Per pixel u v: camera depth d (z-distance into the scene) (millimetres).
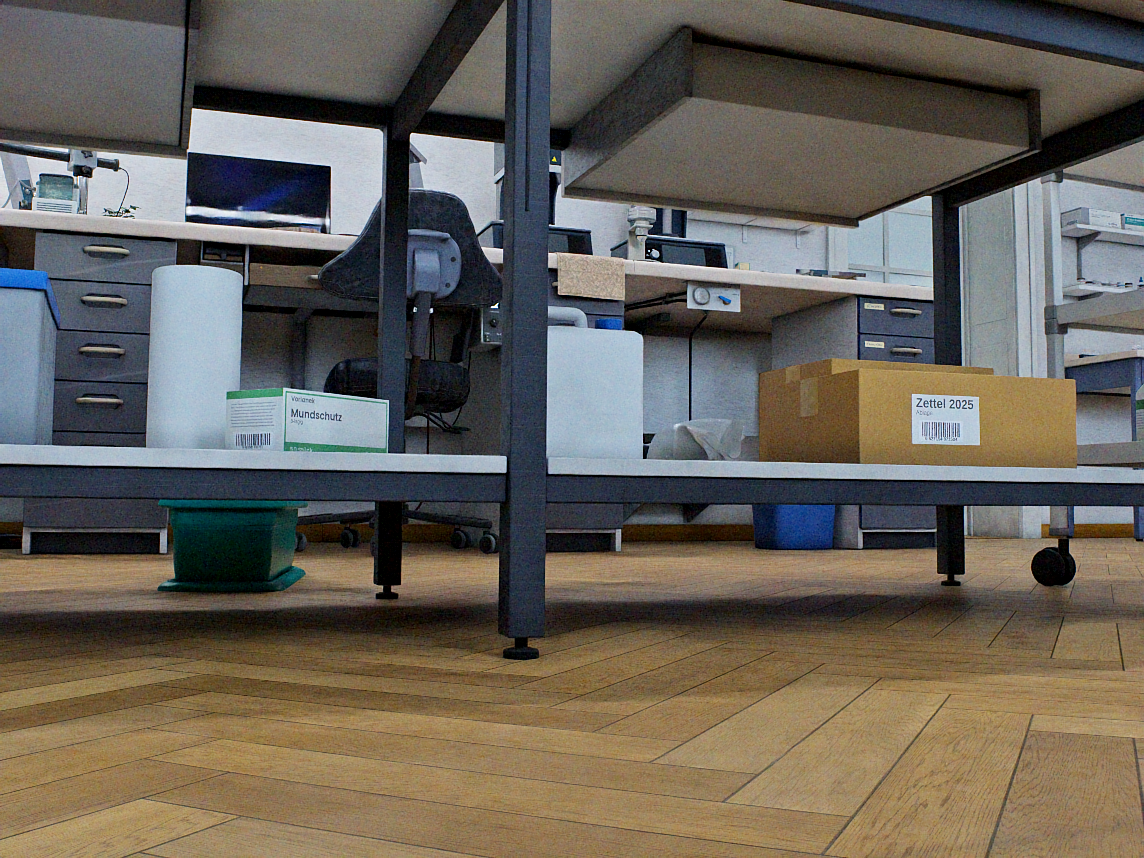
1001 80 1759
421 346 3301
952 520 2246
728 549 3960
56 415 3103
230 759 698
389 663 1124
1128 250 5763
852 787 644
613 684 1008
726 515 4873
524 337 1181
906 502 1340
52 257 3123
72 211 3335
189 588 1952
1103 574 2620
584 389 1758
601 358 1771
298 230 3391
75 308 3136
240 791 622
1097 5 1482
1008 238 5528
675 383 4658
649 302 4165
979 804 605
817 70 1658
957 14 1413
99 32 1363
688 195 2093
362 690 962
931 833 552
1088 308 2170
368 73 1762
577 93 1845
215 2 1505
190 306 1489
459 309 4453
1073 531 5425
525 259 1187
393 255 1892
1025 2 1453
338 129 4401
